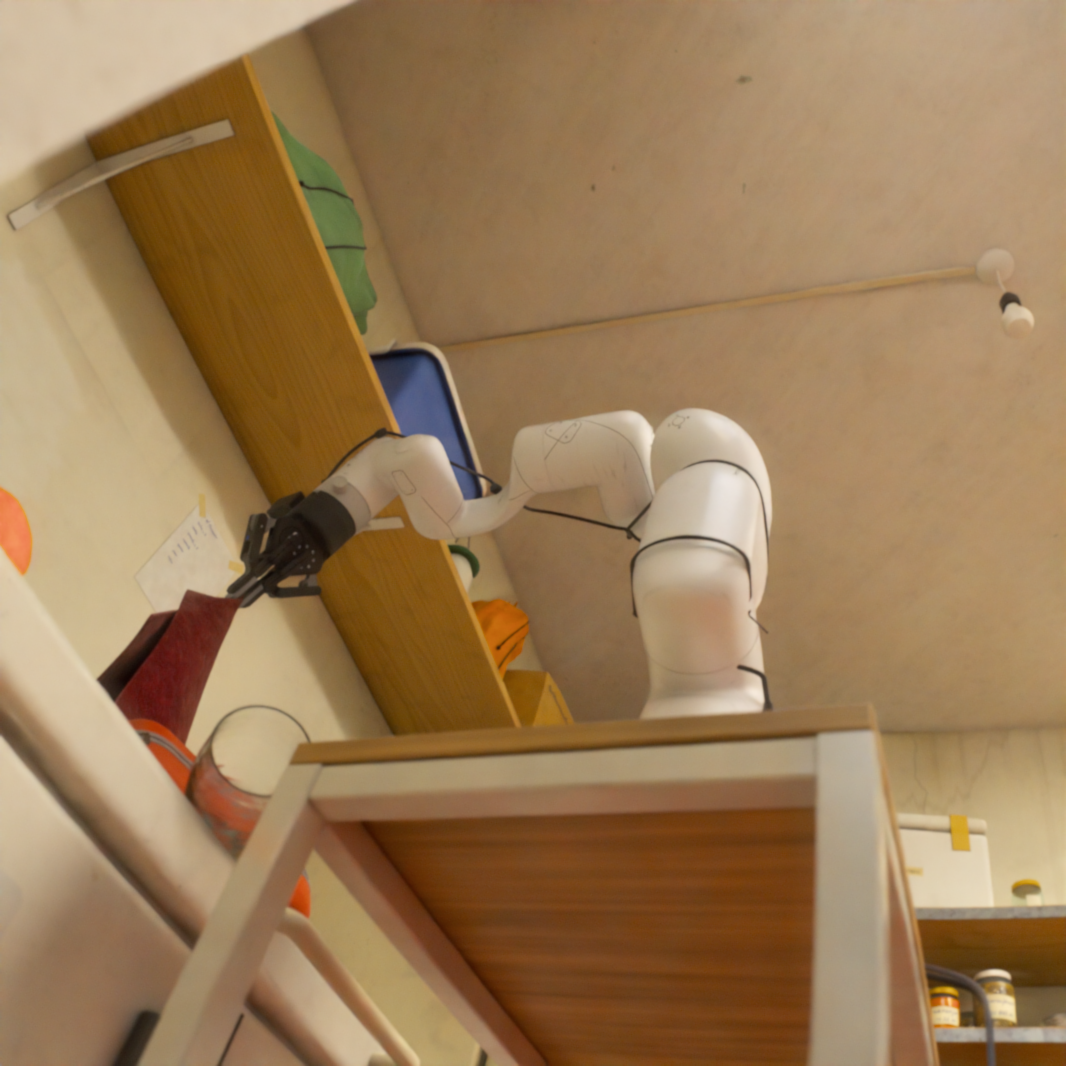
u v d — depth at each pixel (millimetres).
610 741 451
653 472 1022
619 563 2808
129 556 1442
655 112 1991
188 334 1584
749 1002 583
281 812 493
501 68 2001
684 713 697
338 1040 671
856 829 368
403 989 1261
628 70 1949
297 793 500
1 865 423
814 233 2077
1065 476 2306
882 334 2188
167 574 1517
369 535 1787
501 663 2187
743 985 570
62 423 1333
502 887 556
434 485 1157
